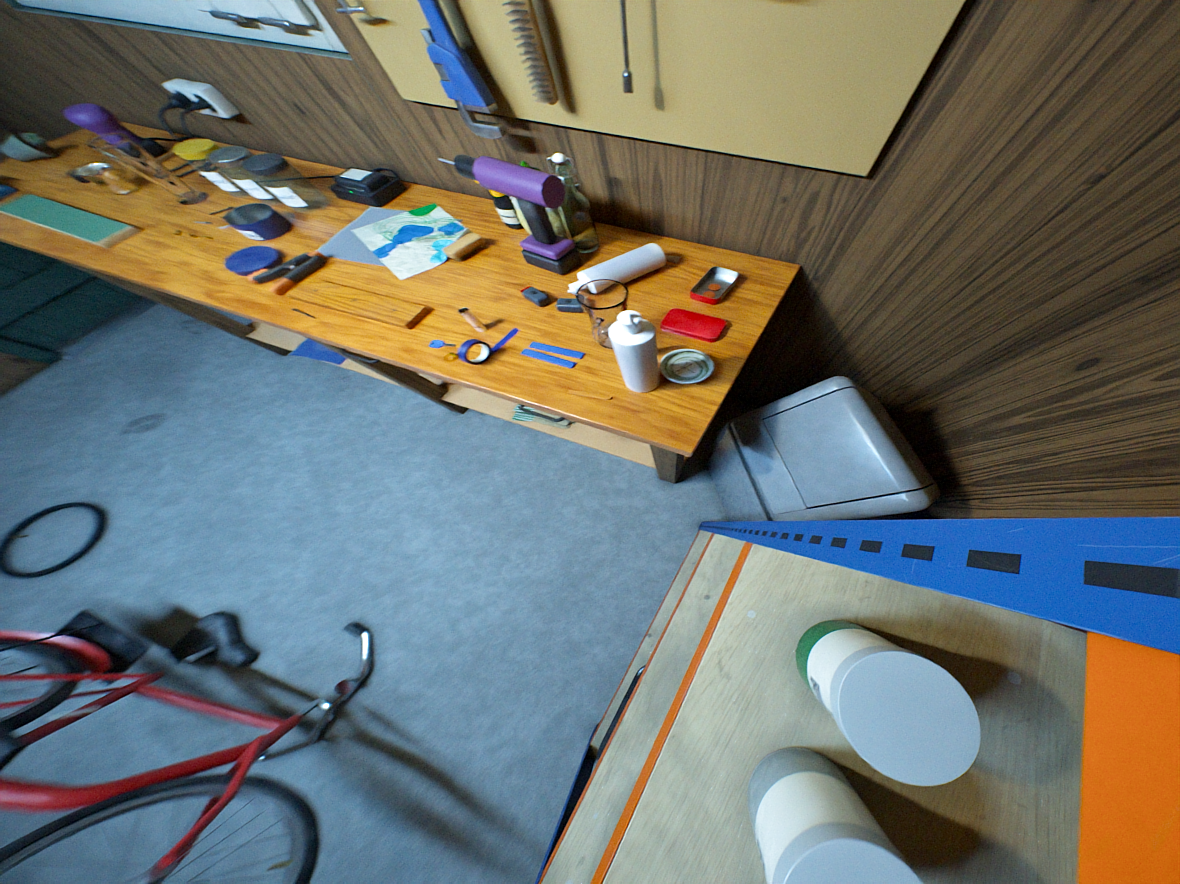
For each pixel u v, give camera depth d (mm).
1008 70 407
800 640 391
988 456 705
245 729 1086
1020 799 336
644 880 317
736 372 640
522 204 619
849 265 728
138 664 1167
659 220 779
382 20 564
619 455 1289
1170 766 65
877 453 604
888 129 483
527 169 562
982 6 372
